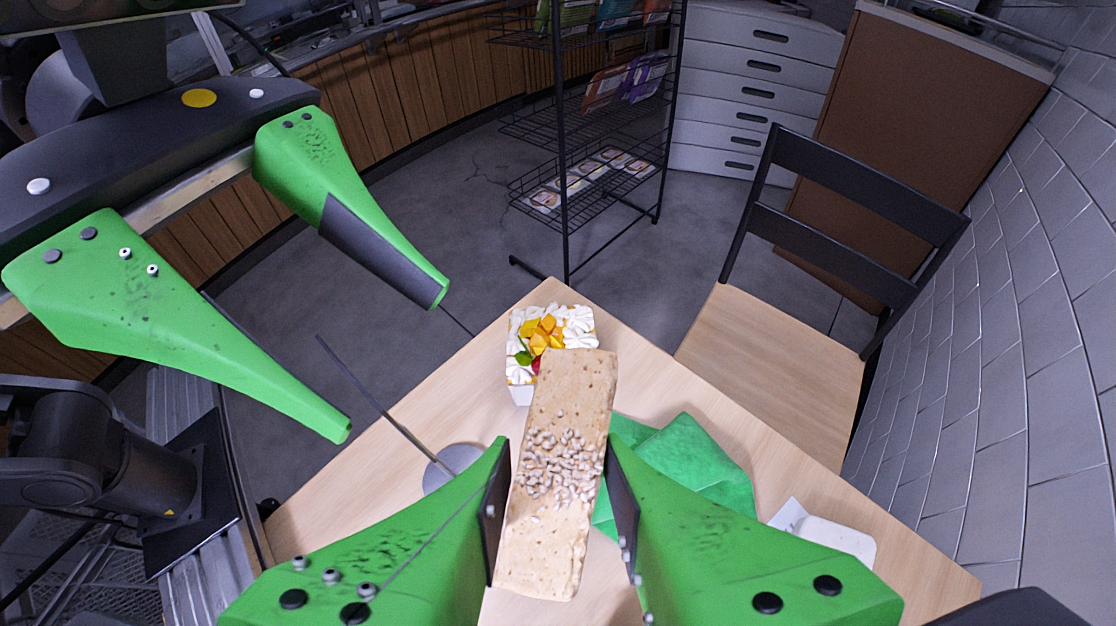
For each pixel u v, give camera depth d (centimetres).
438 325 136.0
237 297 152.4
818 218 125.7
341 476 31.6
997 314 47.6
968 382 48.7
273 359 8.3
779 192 179.6
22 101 5.5
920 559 22.6
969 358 51.7
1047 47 51.4
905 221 48.5
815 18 293.9
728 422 33.5
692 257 150.9
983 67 55.1
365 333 135.3
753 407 63.9
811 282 141.0
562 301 43.0
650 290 141.3
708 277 144.2
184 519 23.0
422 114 190.9
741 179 186.2
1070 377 26.0
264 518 91.9
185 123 8.3
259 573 22.7
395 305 142.7
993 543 26.0
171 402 31.6
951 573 21.0
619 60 280.8
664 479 8.7
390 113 175.9
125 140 6.8
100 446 16.7
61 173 5.3
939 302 77.1
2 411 12.1
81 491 14.4
